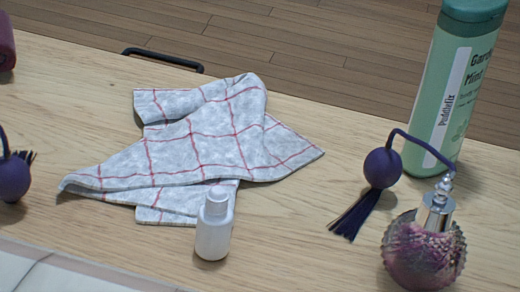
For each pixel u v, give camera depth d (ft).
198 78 3.242
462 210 2.751
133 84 3.157
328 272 2.446
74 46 3.338
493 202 2.805
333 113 3.144
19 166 2.417
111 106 3.022
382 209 2.710
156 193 2.608
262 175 2.734
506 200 2.821
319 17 7.046
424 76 2.675
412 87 6.269
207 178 2.657
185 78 3.232
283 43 6.609
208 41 6.504
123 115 2.984
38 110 2.952
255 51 6.456
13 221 2.477
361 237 2.587
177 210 2.552
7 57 3.013
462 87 2.642
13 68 3.157
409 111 5.990
